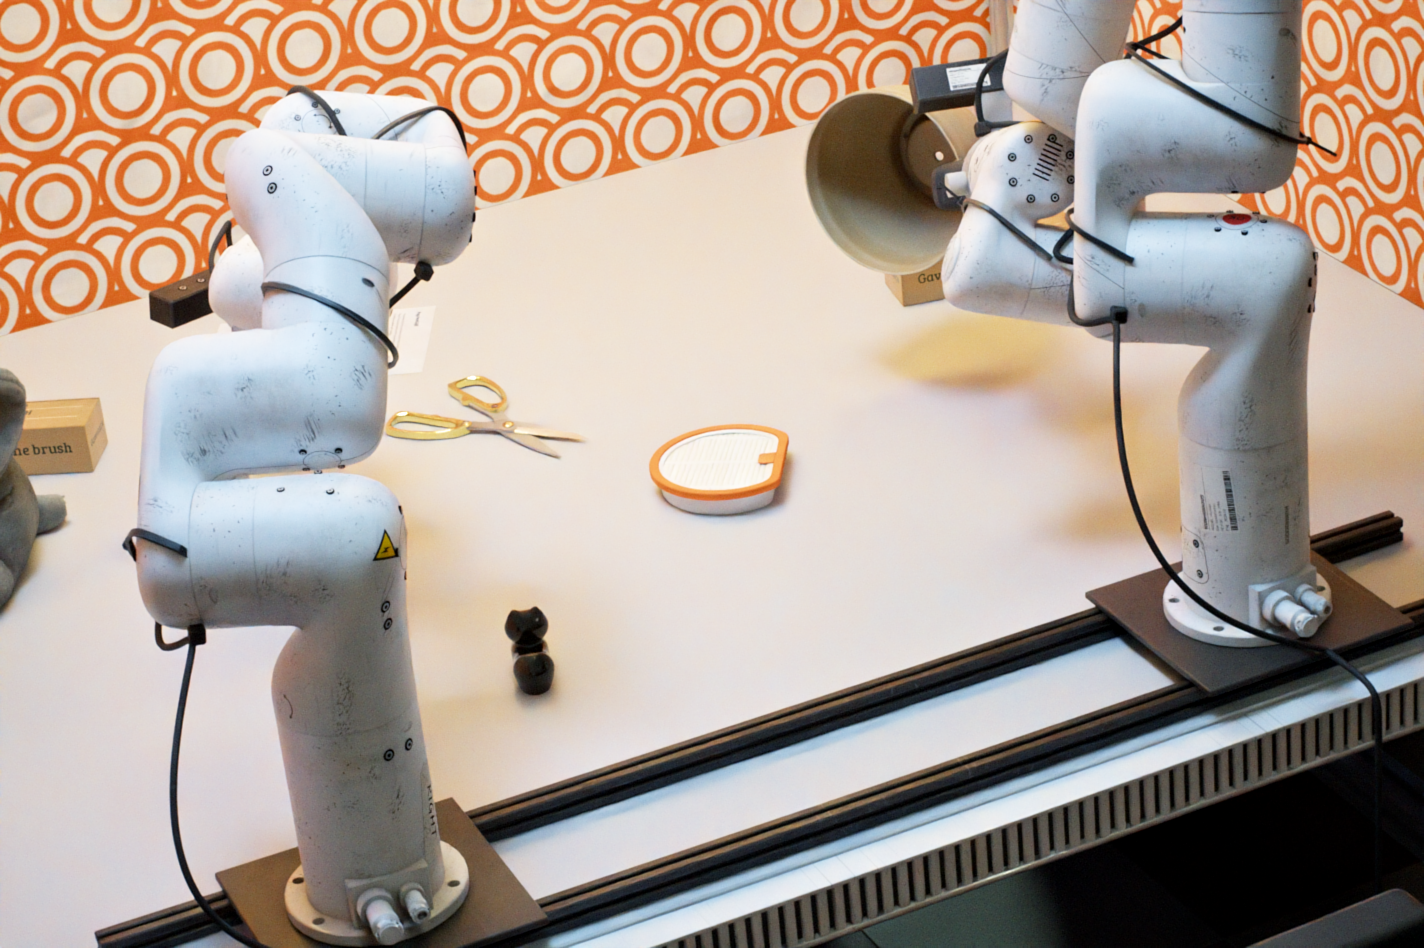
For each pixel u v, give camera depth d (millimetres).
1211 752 2446
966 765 2415
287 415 2206
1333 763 3333
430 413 3057
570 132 3489
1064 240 2586
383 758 2229
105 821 2490
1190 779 2449
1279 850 3585
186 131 3306
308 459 2227
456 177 2358
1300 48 2402
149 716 2620
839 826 2382
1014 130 2585
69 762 2569
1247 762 2470
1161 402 2945
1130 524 2754
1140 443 2879
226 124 3322
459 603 2737
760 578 2729
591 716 2562
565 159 3498
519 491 2904
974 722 2505
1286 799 3671
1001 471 2857
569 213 3446
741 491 2815
